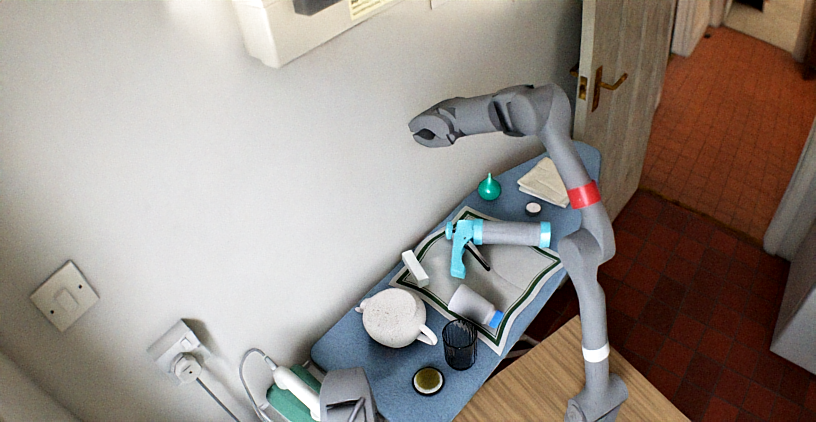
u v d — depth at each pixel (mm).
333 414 717
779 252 2068
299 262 976
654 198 2463
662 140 2792
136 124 594
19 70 427
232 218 799
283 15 611
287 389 923
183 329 768
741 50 3588
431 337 994
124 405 736
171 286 745
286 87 778
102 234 609
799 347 1564
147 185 645
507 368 1086
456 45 1087
